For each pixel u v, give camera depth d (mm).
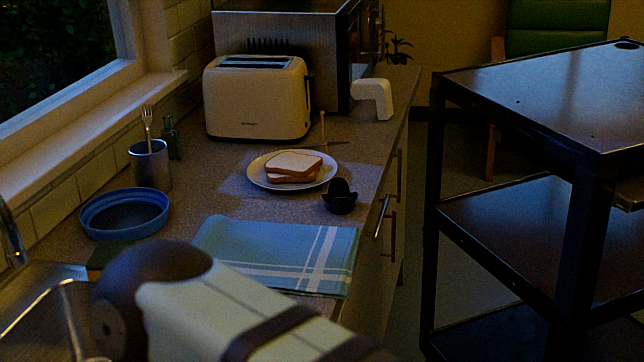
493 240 1641
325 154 1527
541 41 3513
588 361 1901
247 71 1574
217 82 1594
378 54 2037
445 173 3455
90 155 1407
